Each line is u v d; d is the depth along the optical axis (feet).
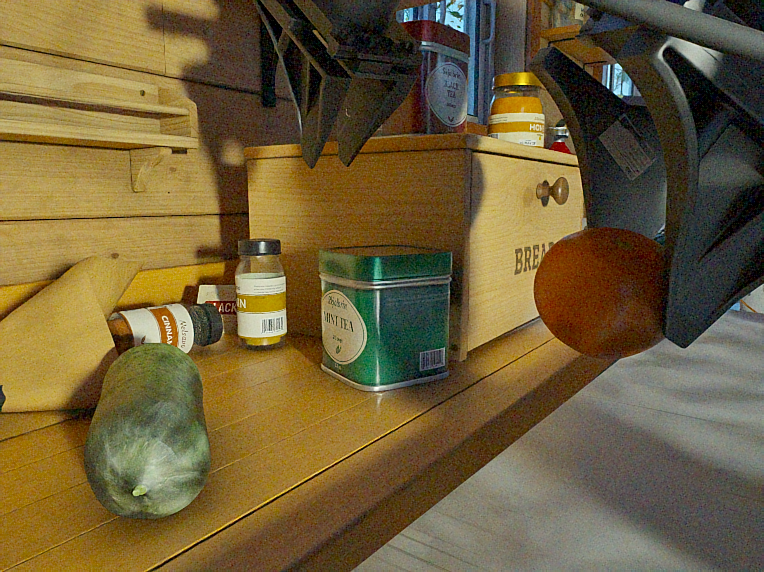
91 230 2.084
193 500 0.883
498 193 1.740
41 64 1.904
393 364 1.386
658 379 1.296
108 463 0.768
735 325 1.842
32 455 1.038
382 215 1.706
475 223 1.623
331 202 1.806
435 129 1.699
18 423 1.166
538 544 0.680
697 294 0.751
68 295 1.267
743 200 0.706
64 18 1.949
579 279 0.793
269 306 1.722
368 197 1.726
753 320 1.917
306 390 1.386
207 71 2.429
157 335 1.567
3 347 1.226
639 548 0.673
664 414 1.087
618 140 0.915
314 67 1.257
